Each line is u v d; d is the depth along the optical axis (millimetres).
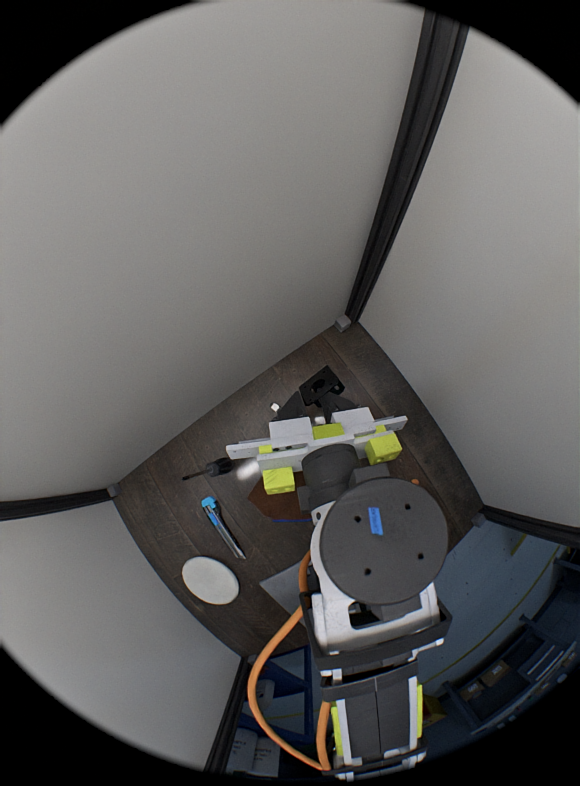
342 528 82
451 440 444
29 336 80
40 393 118
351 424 220
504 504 328
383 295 386
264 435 471
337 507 89
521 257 125
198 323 233
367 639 67
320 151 119
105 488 405
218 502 436
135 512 421
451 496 426
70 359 131
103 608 168
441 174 136
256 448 215
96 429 231
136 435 333
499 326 202
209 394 414
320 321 463
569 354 118
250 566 398
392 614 53
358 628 75
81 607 126
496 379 248
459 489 428
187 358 273
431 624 65
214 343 288
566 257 76
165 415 356
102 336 147
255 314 295
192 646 249
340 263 308
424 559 66
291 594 371
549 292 114
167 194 94
